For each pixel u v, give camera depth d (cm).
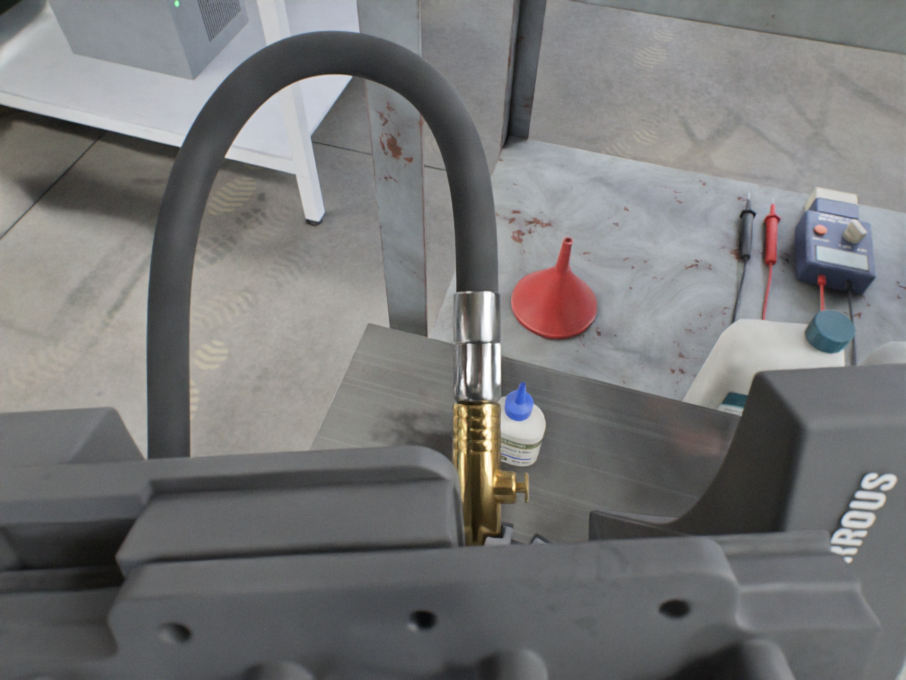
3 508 6.3
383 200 53.2
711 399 69.1
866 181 207.1
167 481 6.4
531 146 109.8
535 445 51.4
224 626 5.4
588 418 57.5
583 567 5.2
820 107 229.1
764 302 90.9
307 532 5.9
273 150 173.1
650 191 104.1
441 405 57.8
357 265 181.3
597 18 259.9
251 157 175.7
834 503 7.2
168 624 5.6
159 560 5.8
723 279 93.7
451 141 17.5
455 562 5.3
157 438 18.8
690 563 5.2
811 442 6.8
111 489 6.3
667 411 58.1
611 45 248.9
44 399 154.4
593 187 104.3
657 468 54.9
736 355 63.8
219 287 175.4
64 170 200.4
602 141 215.5
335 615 5.3
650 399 58.8
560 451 55.5
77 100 182.9
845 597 5.7
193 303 172.1
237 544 5.8
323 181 200.8
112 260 179.9
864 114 227.3
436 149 211.0
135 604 5.3
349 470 6.4
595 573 5.1
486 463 17.0
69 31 189.3
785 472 7.1
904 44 34.5
